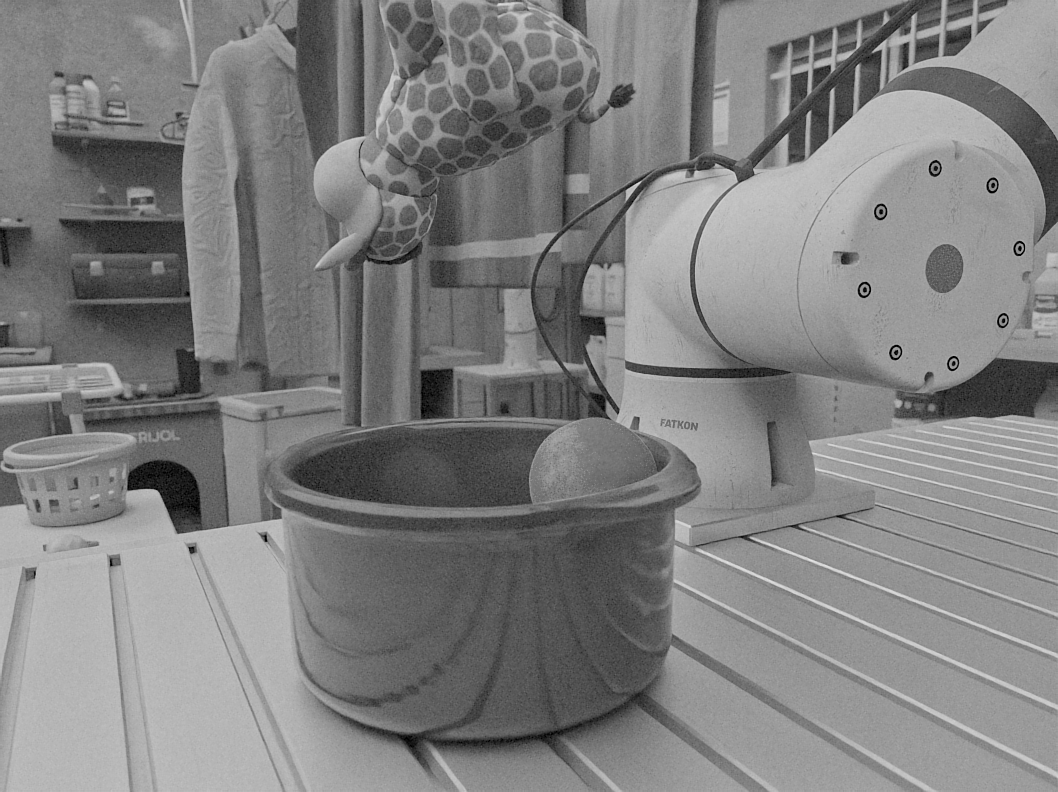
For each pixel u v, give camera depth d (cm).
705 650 47.7
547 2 47.4
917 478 86.6
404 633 36.8
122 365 356.2
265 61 179.4
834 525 70.7
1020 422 117.1
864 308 49.2
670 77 174.1
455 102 43.7
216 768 36.8
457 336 432.0
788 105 354.9
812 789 34.8
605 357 440.9
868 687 44.3
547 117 43.7
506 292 325.3
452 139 45.0
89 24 334.1
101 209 324.1
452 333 424.0
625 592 39.0
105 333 351.4
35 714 41.5
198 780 35.9
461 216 196.6
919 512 74.2
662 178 69.8
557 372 325.2
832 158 55.0
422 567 36.1
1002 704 41.4
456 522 34.8
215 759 37.5
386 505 35.8
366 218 48.2
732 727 39.6
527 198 168.6
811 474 73.9
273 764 37.2
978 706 41.3
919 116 53.6
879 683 43.7
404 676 37.2
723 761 37.5
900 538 67.1
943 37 291.2
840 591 56.2
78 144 332.5
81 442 140.8
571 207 158.5
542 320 445.5
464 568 35.9
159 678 45.1
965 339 52.0
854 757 38.1
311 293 192.9
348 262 50.0
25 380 171.0
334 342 197.6
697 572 60.1
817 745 38.0
